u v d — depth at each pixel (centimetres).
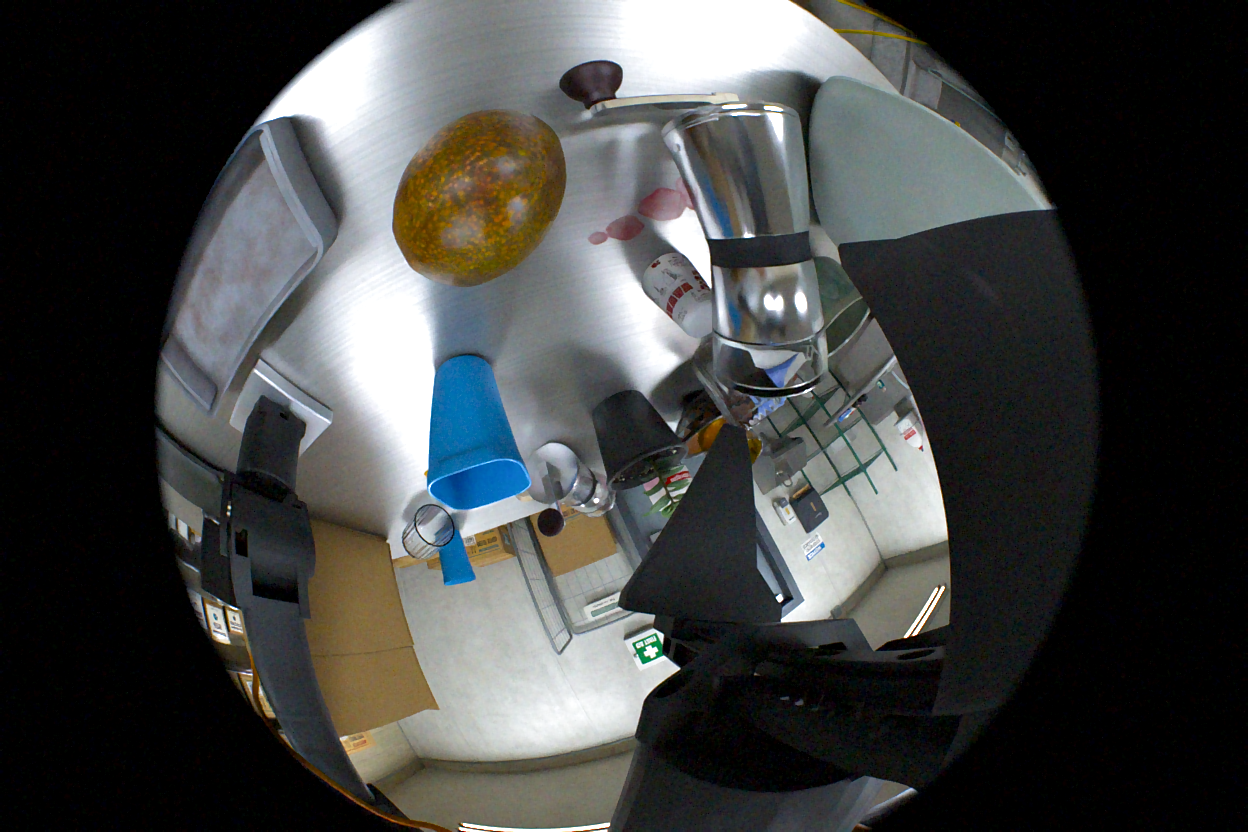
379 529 34.9
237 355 6.0
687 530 9.7
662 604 8.6
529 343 22.2
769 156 8.3
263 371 8.5
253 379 7.8
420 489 31.6
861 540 221.4
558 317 21.4
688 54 7.0
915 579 143.2
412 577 188.6
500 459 15.1
